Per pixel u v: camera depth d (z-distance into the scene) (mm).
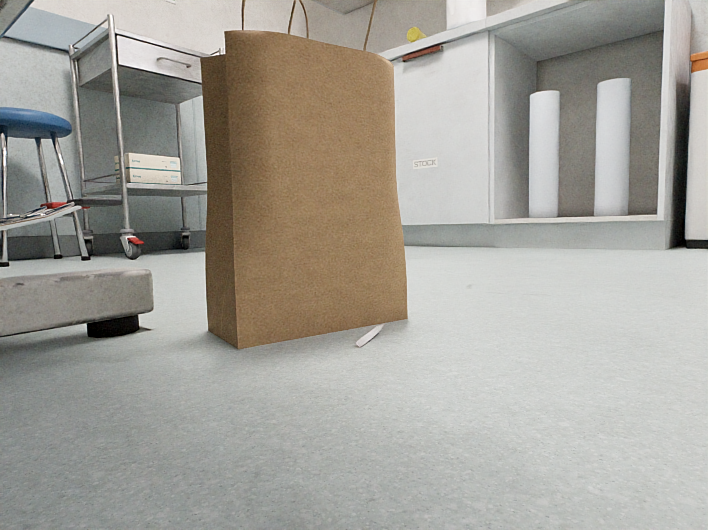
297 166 472
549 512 195
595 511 195
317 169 485
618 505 199
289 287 486
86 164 2174
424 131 2055
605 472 224
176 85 2053
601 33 1854
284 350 454
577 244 1732
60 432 285
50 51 2050
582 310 607
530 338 474
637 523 187
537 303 664
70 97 2114
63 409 322
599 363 388
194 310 684
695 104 1547
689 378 348
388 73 530
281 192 466
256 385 358
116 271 533
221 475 231
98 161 2212
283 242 475
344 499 208
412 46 2034
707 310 586
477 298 719
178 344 489
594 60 2005
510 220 1852
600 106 1709
